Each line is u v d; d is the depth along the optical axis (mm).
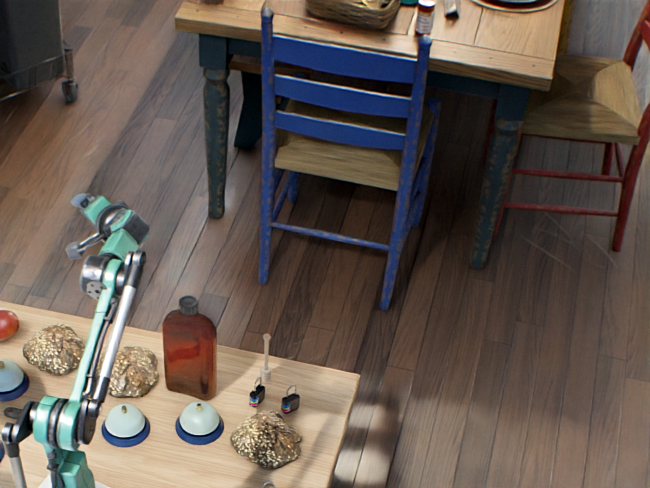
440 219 3653
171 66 4190
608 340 3325
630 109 3279
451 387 3212
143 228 1535
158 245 3578
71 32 4343
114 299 1468
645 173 3810
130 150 3877
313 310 3399
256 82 3659
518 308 3405
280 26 2990
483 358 3280
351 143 2989
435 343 3316
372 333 3341
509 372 3247
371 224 3637
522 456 3063
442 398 3187
